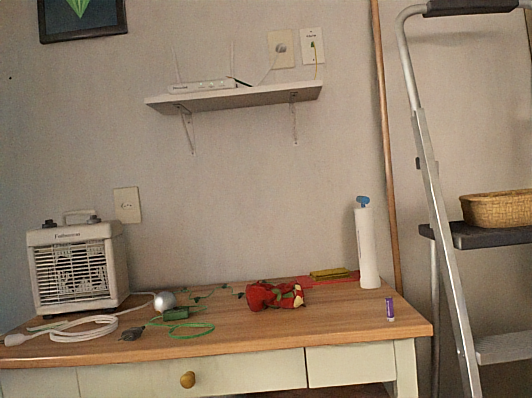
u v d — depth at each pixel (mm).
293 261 1418
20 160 1425
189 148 1406
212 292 1272
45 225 1172
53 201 1429
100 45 1402
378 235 1408
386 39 1379
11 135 1422
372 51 1382
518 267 1401
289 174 1406
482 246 885
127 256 1431
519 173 1388
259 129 1401
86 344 932
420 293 1413
